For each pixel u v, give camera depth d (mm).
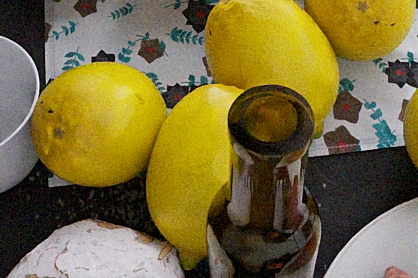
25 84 493
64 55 554
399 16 480
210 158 432
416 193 495
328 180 501
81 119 431
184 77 542
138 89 457
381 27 477
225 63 471
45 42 560
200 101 447
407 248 462
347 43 488
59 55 554
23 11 577
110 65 463
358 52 493
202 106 444
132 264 431
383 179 501
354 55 498
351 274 450
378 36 481
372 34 479
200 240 440
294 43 464
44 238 486
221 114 440
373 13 473
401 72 540
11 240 486
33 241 485
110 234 449
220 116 439
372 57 502
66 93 437
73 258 428
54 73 546
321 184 500
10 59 490
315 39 474
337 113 525
